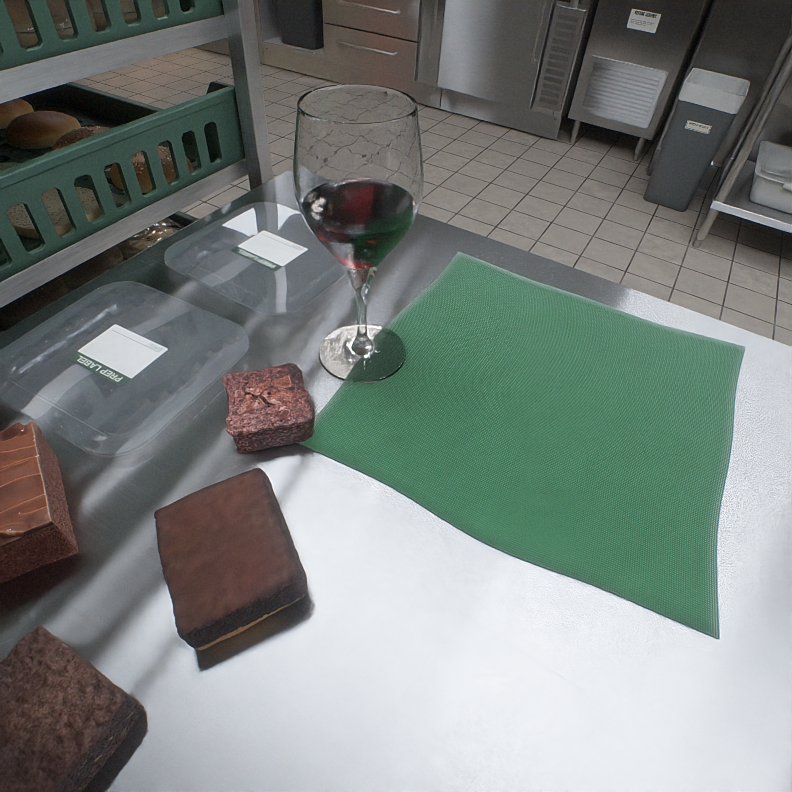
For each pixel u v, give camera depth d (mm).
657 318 511
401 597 308
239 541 294
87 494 341
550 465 380
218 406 400
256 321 471
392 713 266
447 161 2877
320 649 286
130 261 523
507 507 353
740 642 300
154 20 508
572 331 487
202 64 3843
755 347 490
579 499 361
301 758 250
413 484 361
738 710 275
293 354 444
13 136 698
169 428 383
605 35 2704
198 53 4034
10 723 229
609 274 2202
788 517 362
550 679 282
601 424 410
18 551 290
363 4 3169
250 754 250
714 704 277
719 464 389
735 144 2554
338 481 361
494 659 288
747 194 2309
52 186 491
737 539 348
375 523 341
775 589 324
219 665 277
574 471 378
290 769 247
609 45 2723
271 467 365
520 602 311
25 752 222
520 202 2596
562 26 2730
